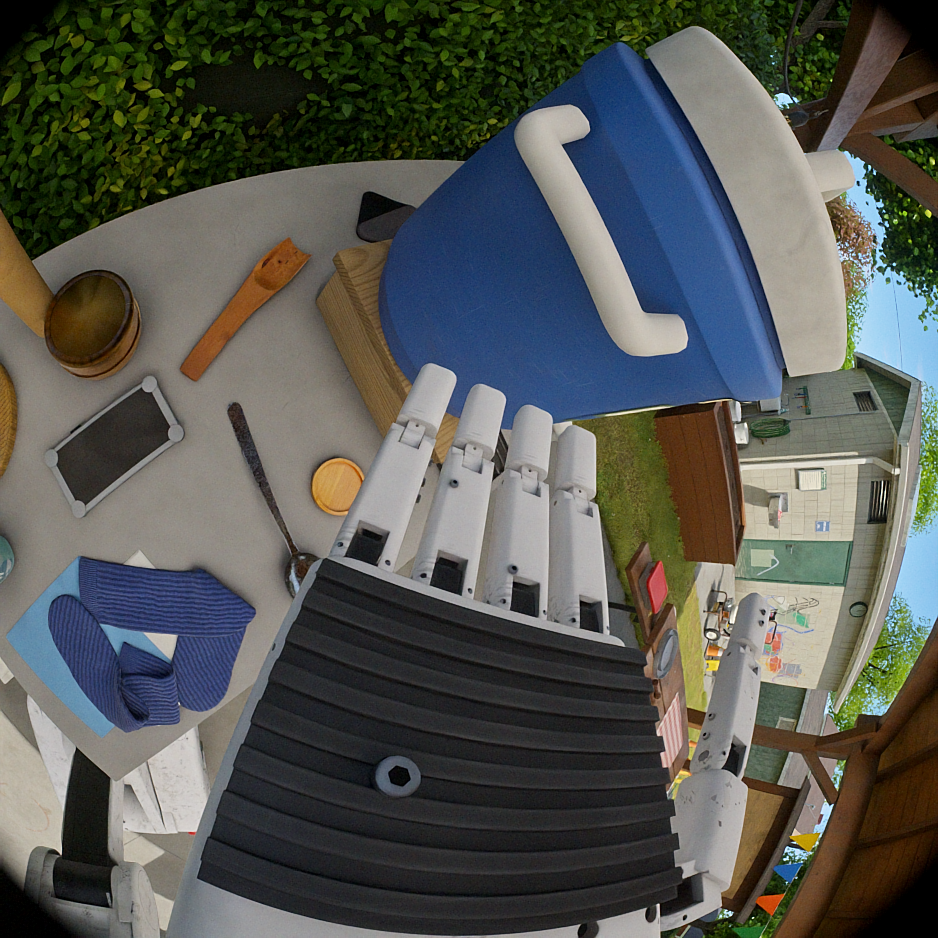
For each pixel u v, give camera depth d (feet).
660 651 4.191
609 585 7.916
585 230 0.400
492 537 0.352
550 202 0.406
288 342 1.346
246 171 2.012
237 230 1.183
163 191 1.554
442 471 0.371
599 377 0.748
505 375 0.883
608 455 7.972
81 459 0.811
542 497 0.372
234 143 1.770
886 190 4.995
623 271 0.427
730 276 0.407
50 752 1.068
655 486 9.485
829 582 12.262
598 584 0.319
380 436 1.588
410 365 1.126
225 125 1.457
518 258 0.639
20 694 1.470
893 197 4.835
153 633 0.943
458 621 0.205
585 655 0.218
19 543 0.632
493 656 0.194
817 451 11.109
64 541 0.764
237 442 1.217
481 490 0.347
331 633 0.172
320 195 1.408
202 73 0.993
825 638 13.119
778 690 24.152
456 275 0.770
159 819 1.489
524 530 0.332
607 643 0.237
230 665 1.098
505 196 0.602
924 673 2.320
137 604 0.912
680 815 0.171
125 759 0.728
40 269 0.647
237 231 1.184
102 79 0.501
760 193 0.320
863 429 10.077
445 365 0.973
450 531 0.302
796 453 11.883
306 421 1.389
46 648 0.636
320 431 1.424
